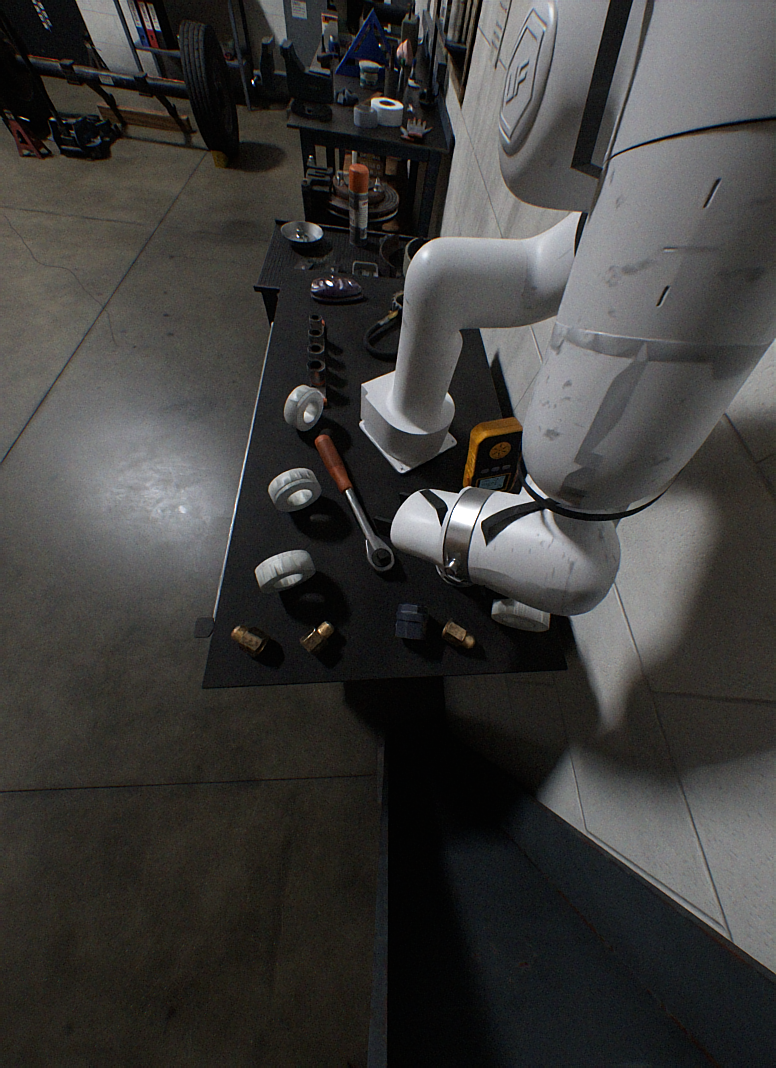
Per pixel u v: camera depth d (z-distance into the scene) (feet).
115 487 4.916
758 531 0.942
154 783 3.450
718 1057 0.876
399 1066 0.883
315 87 4.578
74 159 9.307
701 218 0.301
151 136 10.560
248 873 3.226
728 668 1.004
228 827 3.361
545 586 0.640
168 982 2.866
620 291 0.364
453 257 0.975
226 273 7.668
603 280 0.376
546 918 1.394
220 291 7.336
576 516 0.536
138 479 5.019
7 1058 2.604
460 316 1.082
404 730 3.866
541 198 0.530
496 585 0.725
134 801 3.369
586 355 0.415
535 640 1.388
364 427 1.782
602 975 1.136
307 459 1.677
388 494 1.636
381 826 1.540
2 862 3.075
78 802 3.319
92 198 8.484
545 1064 0.885
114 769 3.465
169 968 2.902
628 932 1.169
